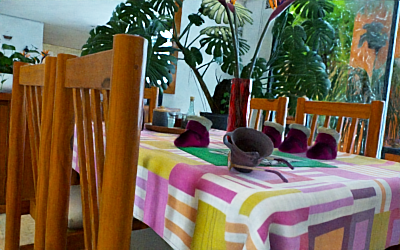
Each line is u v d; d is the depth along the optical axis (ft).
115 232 1.801
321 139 3.983
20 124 4.322
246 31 13.721
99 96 2.289
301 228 2.008
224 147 4.173
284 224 1.898
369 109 5.133
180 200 2.456
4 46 7.552
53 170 2.933
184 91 12.454
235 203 1.945
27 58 8.529
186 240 2.336
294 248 1.958
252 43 13.420
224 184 2.128
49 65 3.198
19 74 4.240
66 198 3.006
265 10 12.930
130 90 1.748
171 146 3.767
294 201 2.000
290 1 3.839
